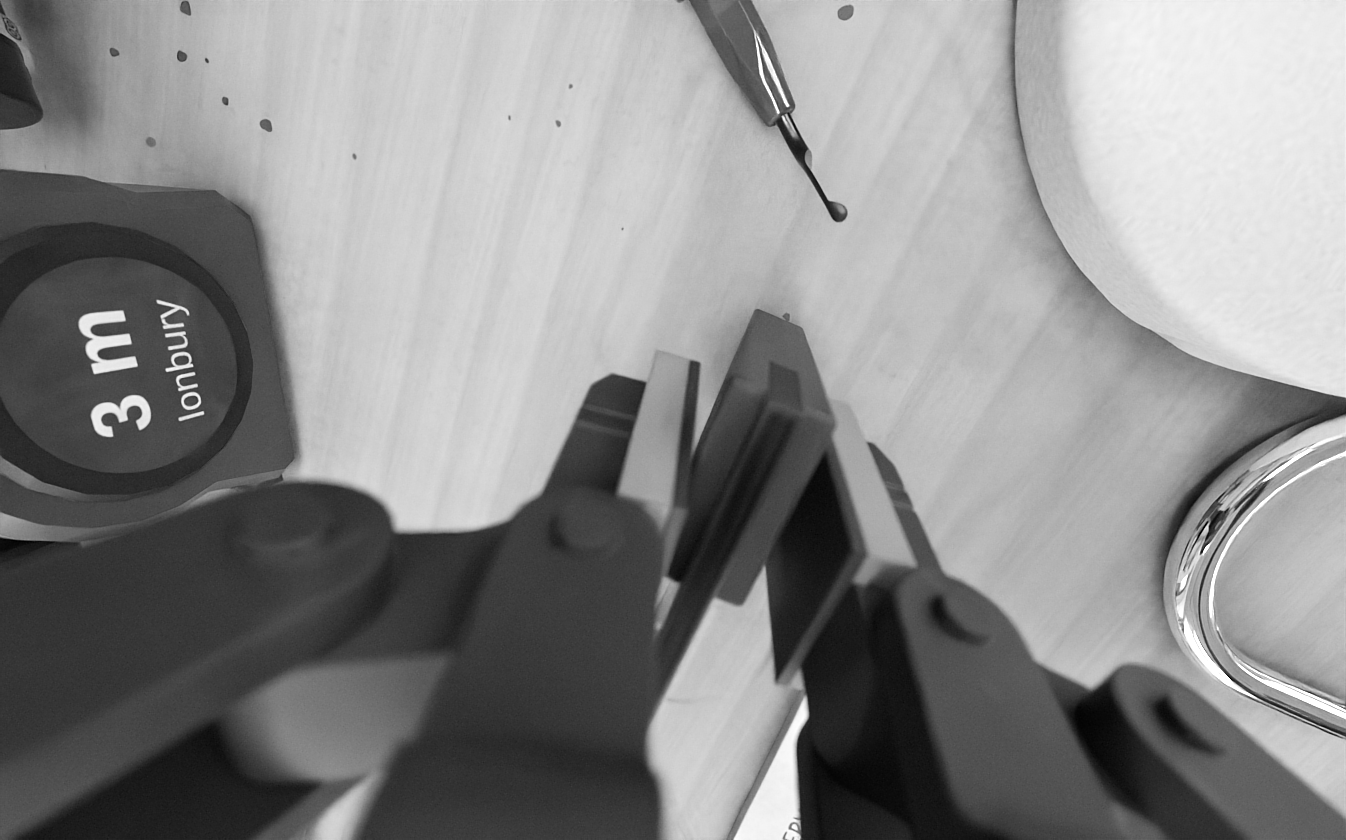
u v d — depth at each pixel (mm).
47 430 97
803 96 116
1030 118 106
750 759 174
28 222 94
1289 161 88
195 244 121
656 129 121
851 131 117
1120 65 87
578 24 116
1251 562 137
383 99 125
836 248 125
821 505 65
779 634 68
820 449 59
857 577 56
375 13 119
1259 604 141
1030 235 120
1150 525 137
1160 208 93
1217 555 127
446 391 145
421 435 150
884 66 113
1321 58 84
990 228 120
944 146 116
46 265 95
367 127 127
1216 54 85
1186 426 129
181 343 118
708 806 182
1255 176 89
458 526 158
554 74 120
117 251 105
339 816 203
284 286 141
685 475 56
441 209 131
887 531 58
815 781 53
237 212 130
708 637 161
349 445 154
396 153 128
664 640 64
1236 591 140
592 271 132
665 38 115
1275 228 91
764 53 107
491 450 149
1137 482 134
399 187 130
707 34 114
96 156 136
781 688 164
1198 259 95
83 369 102
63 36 128
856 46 112
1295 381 103
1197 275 96
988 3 108
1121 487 135
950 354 129
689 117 119
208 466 129
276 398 145
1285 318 96
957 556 145
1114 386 128
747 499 57
